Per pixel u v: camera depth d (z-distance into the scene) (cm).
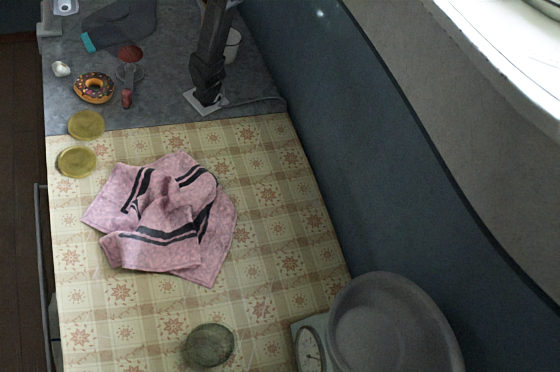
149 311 85.5
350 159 92.4
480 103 54.5
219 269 90.8
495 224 53.3
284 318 82.9
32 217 187.7
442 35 60.7
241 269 90.9
